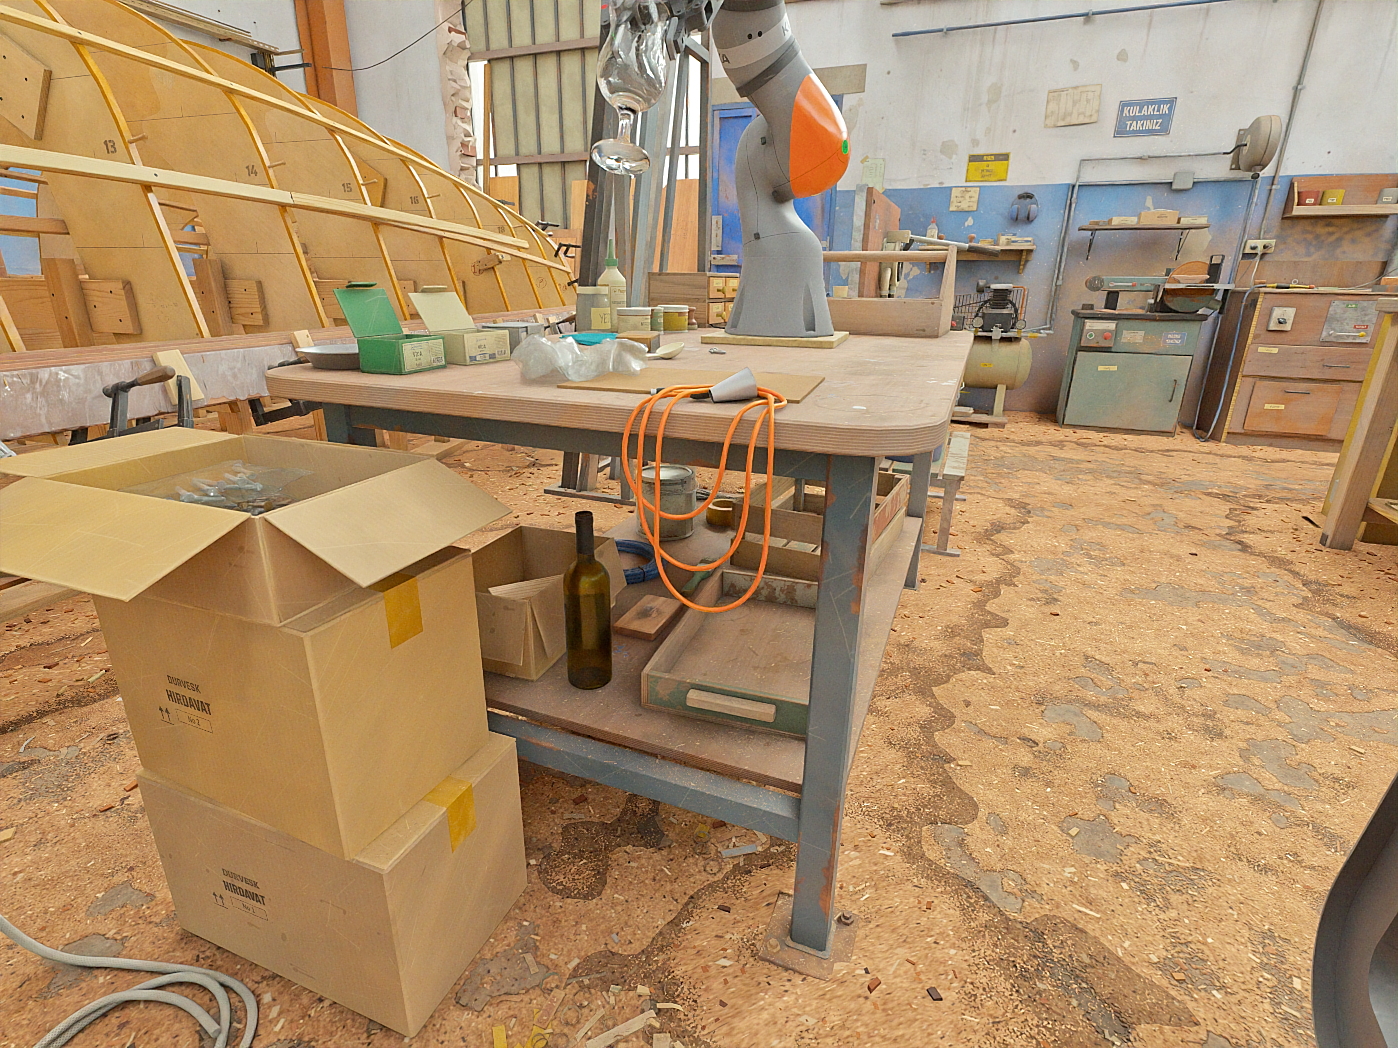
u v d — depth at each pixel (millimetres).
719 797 948
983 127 4575
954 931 997
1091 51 4252
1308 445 3948
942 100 4616
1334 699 1582
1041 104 4423
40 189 3630
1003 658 1736
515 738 983
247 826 840
